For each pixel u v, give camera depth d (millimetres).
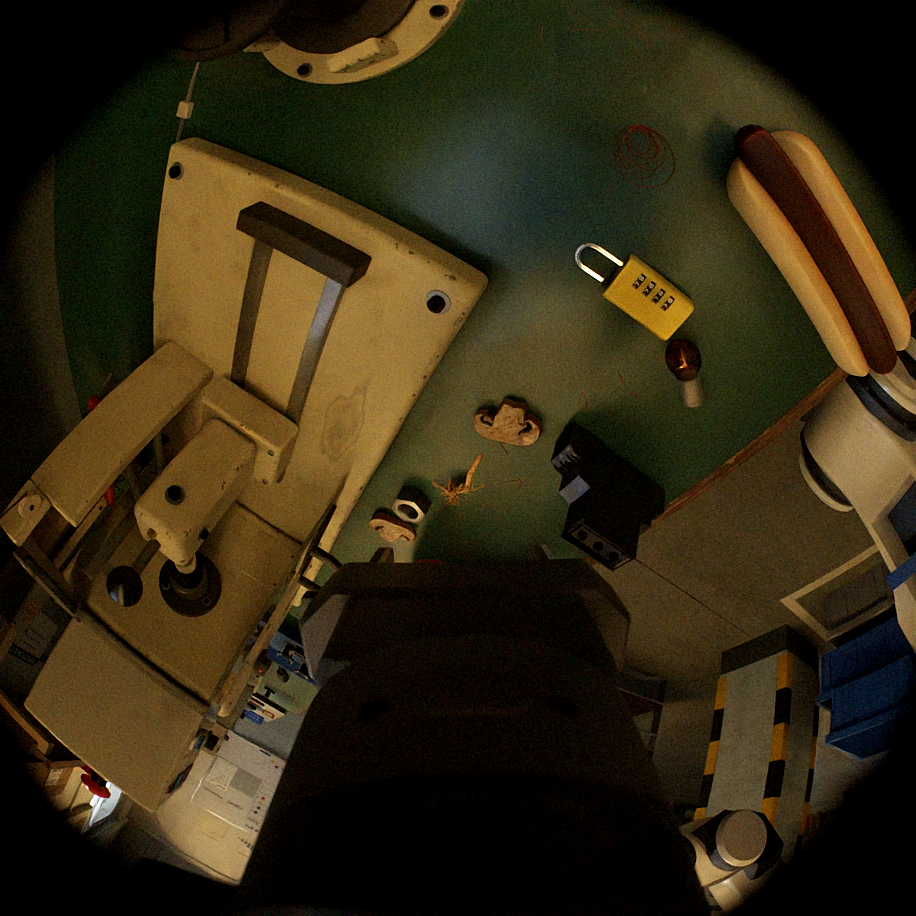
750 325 227
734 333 235
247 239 272
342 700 86
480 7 147
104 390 492
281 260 277
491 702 73
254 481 480
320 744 74
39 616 720
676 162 182
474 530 450
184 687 393
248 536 504
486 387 332
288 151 244
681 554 1436
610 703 86
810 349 217
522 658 90
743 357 243
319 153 241
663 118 167
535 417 332
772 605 1441
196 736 371
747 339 234
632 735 79
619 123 179
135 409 321
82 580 381
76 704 309
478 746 64
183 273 310
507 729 68
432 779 57
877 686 848
